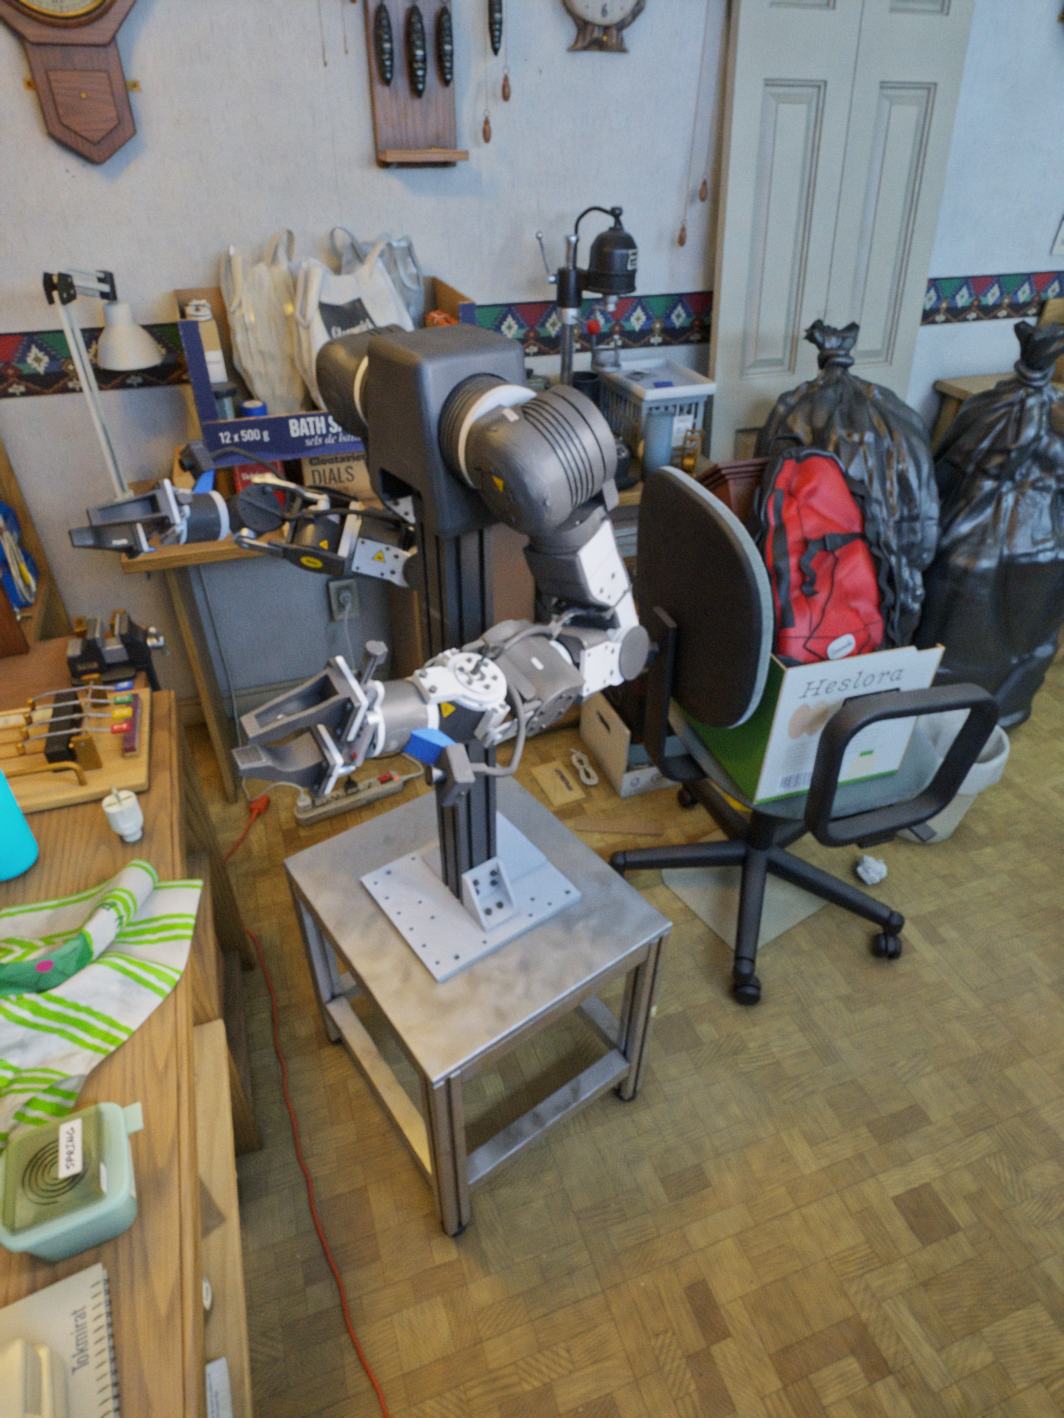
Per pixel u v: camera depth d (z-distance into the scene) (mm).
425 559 906
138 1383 591
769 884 1862
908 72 1879
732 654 1201
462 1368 1151
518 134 1768
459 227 1832
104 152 1518
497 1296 1220
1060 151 2217
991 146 2143
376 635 2358
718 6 1758
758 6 1717
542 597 2180
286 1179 1348
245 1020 1505
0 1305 628
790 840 1826
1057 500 1889
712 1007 1612
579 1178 1354
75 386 1757
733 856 1771
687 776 1536
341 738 600
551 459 659
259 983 1644
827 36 1787
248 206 1679
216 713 1982
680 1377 1145
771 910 1803
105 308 1589
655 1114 1441
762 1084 1487
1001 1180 1359
